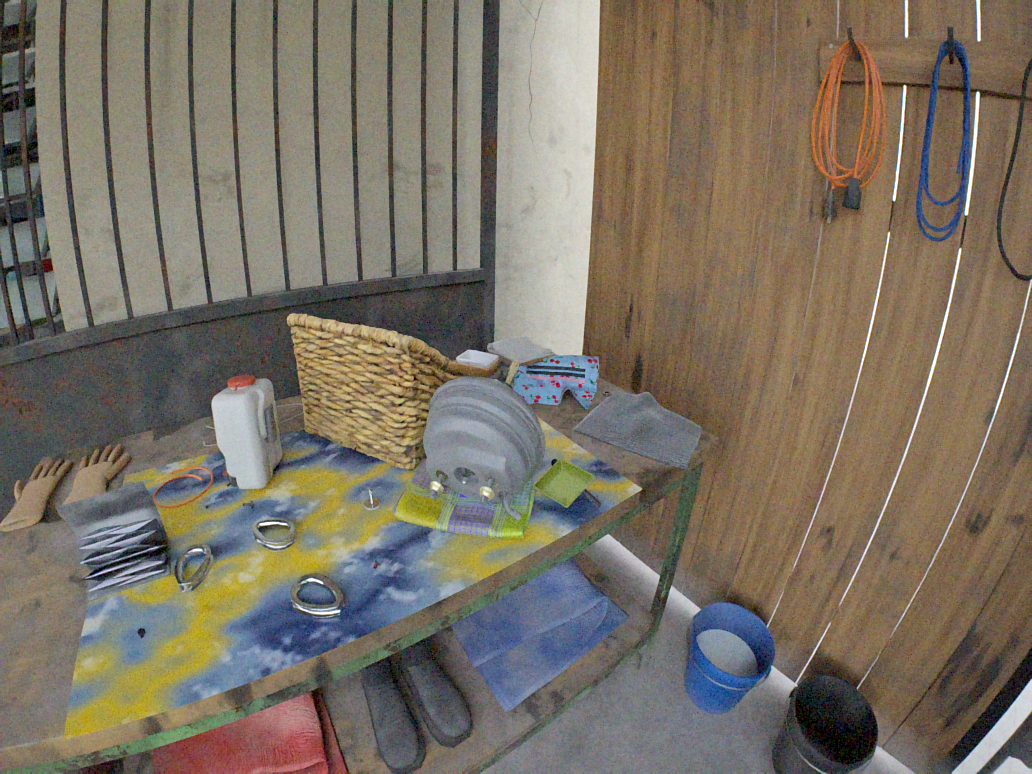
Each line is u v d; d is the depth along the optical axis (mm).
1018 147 459
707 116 1081
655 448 922
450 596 567
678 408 1378
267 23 965
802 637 1056
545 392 1139
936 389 705
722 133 1055
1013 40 397
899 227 724
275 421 782
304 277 1271
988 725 559
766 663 1019
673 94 1155
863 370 854
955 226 585
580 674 1042
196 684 389
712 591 1346
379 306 1379
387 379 766
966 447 653
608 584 1333
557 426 1011
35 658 340
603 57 1341
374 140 1266
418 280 1416
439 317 1525
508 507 667
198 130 958
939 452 709
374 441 834
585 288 2017
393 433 796
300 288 1223
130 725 328
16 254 746
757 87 934
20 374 768
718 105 1048
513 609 1227
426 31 1171
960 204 558
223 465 800
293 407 1058
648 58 1193
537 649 1107
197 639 443
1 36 538
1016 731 484
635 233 1402
